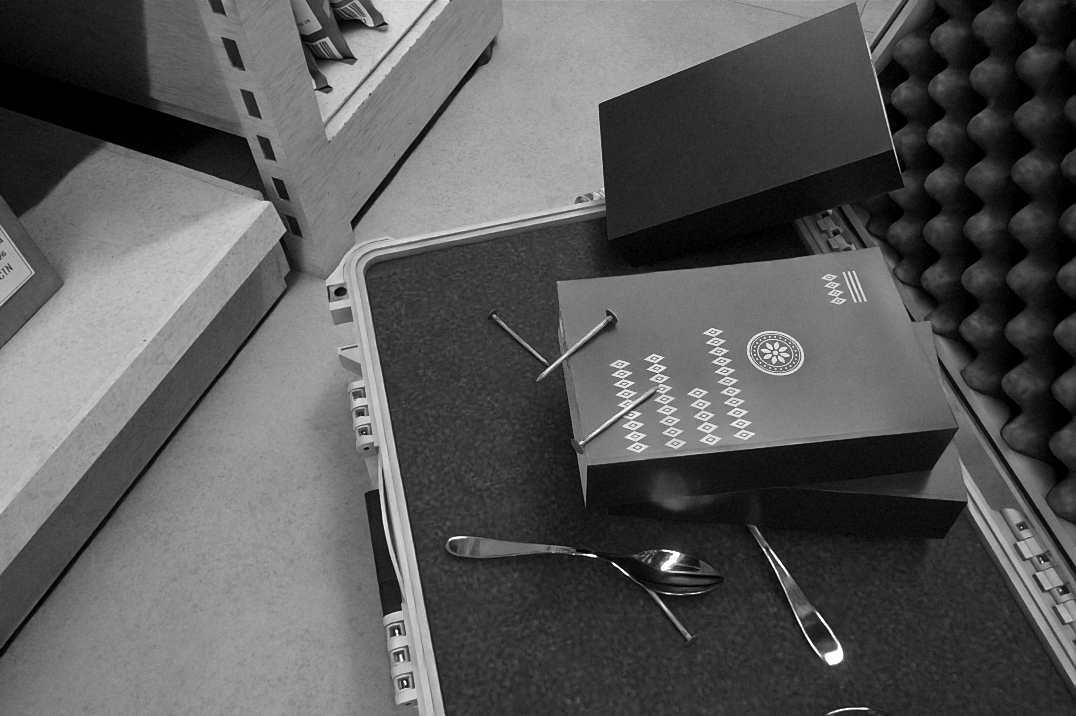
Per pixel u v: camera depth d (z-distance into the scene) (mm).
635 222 680
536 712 520
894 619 549
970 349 638
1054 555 553
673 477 507
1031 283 568
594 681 530
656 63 1134
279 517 765
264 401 836
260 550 747
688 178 670
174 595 725
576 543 583
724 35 1167
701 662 536
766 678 529
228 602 720
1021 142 601
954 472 534
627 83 1111
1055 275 564
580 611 555
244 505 772
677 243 693
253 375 854
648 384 520
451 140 1052
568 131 1058
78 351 700
